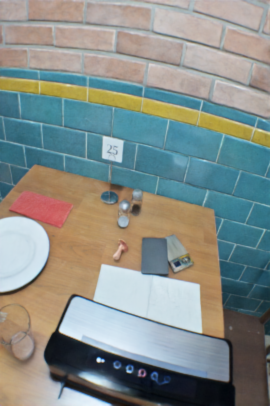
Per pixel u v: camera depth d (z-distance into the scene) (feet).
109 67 2.449
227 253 3.440
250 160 2.656
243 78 2.231
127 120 2.716
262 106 2.323
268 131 2.439
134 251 2.377
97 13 2.169
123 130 2.788
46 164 3.247
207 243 2.596
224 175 2.823
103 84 2.548
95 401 1.362
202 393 1.266
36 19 2.271
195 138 2.667
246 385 2.335
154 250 2.344
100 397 1.386
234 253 3.412
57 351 1.346
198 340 1.570
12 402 1.245
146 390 1.247
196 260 2.396
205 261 2.401
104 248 2.349
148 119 2.664
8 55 2.530
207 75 2.307
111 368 1.329
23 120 2.964
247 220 3.082
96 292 1.961
